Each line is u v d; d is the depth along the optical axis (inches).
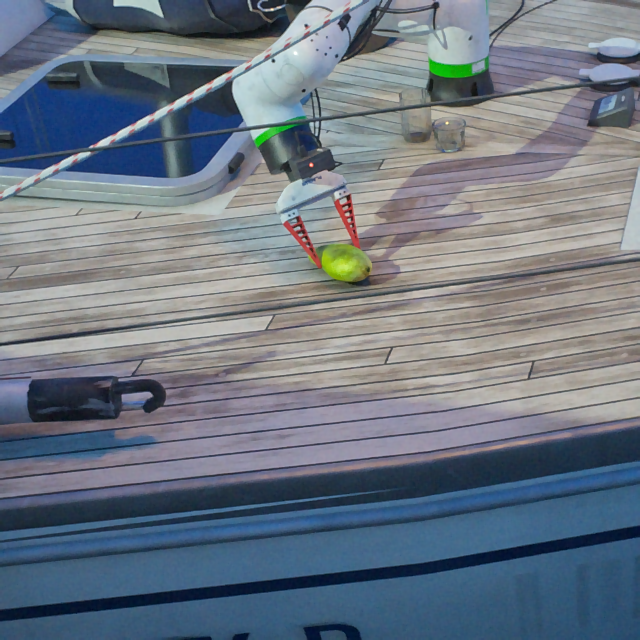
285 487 72.12
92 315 91.68
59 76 124.39
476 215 97.95
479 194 100.75
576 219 95.81
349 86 121.75
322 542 74.77
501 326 84.93
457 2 110.87
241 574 76.20
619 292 86.85
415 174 104.82
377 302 89.05
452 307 87.50
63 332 90.17
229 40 135.74
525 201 99.00
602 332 83.10
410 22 113.03
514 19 131.61
